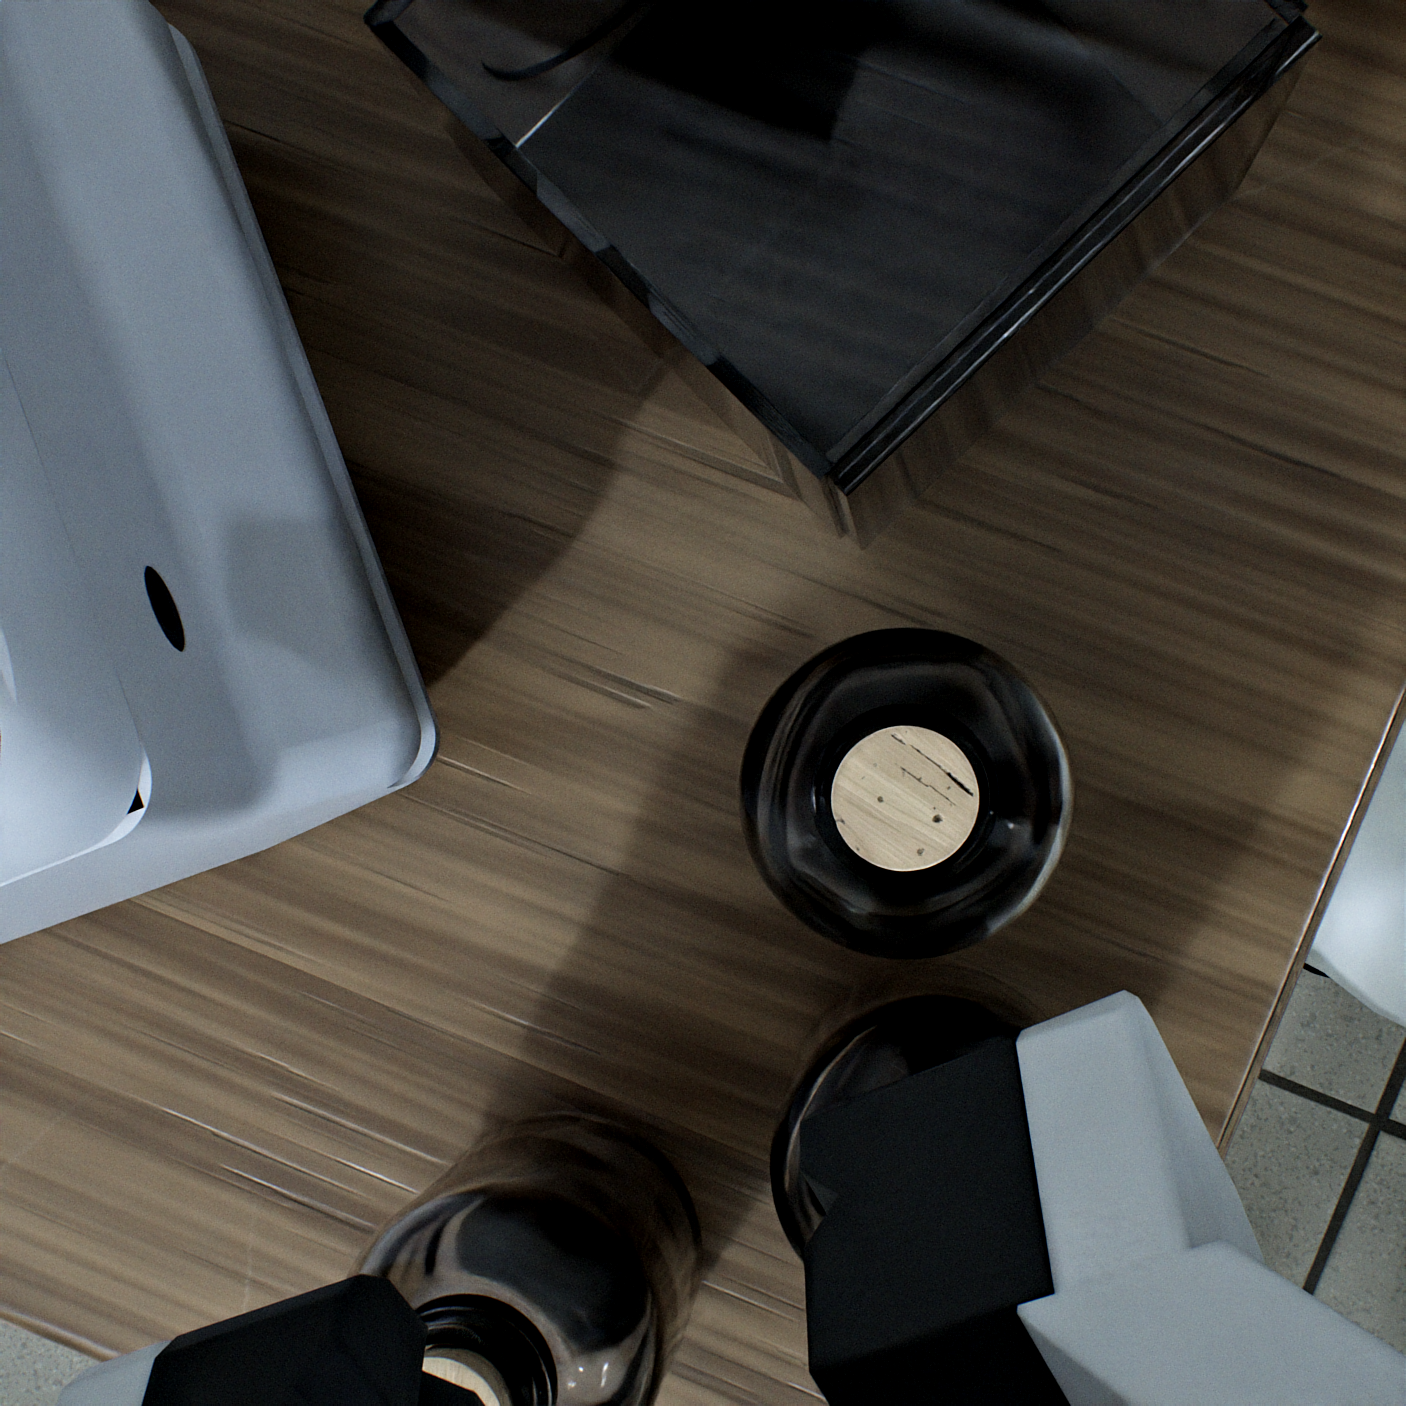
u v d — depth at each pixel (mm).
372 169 364
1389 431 351
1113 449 354
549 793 360
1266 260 353
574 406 361
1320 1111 1132
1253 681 351
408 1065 361
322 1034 362
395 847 362
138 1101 365
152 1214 364
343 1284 107
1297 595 351
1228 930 351
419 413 363
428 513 363
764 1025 357
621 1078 358
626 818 359
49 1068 366
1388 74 352
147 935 365
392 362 364
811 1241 94
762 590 358
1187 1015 351
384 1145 361
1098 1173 90
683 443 359
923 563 356
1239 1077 351
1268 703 351
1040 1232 89
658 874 358
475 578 362
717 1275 356
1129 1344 82
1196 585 352
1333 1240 1132
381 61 365
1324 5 353
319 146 365
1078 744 353
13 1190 366
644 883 359
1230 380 353
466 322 363
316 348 365
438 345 363
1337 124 352
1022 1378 88
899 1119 98
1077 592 354
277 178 366
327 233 365
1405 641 350
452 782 361
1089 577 354
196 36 367
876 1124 98
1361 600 350
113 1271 364
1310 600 351
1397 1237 1128
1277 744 351
